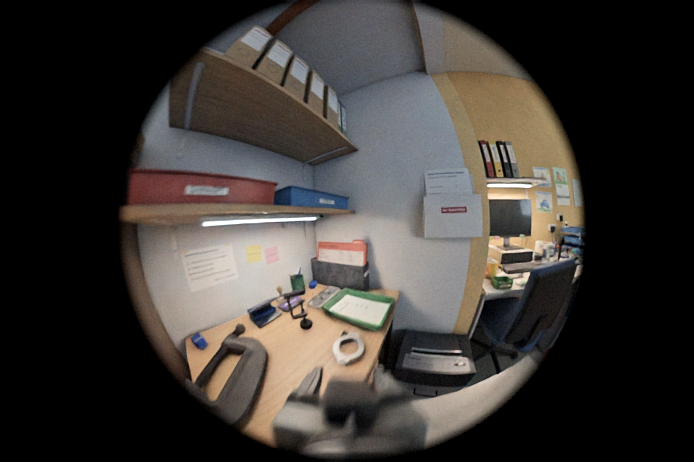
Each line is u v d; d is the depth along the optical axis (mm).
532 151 470
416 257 576
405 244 599
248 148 441
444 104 421
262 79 170
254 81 166
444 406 98
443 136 461
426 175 522
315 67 432
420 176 541
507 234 641
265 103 257
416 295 580
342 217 752
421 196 548
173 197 103
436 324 524
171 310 138
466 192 434
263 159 519
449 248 501
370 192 663
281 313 423
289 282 648
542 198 484
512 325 241
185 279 219
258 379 132
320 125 430
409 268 594
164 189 84
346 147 620
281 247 625
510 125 557
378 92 574
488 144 608
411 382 318
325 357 252
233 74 116
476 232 393
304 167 761
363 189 680
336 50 332
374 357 248
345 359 234
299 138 496
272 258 572
